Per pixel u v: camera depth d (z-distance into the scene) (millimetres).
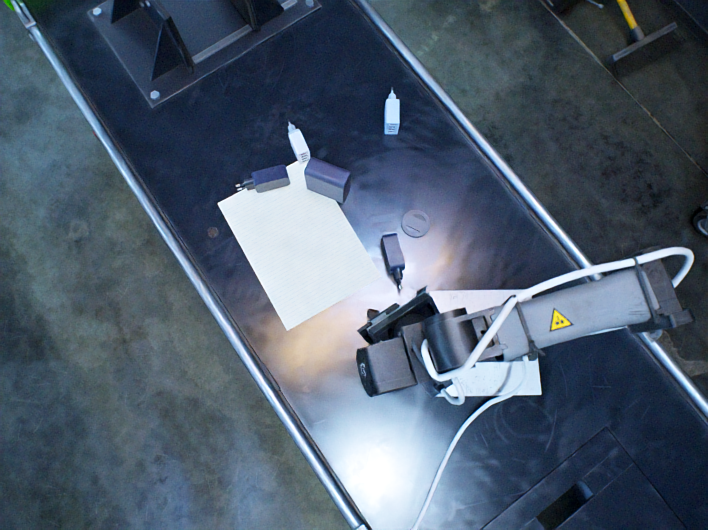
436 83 1059
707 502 881
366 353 588
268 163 1042
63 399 1721
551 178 1911
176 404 1716
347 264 988
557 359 943
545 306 536
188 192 1027
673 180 1907
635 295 526
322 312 966
